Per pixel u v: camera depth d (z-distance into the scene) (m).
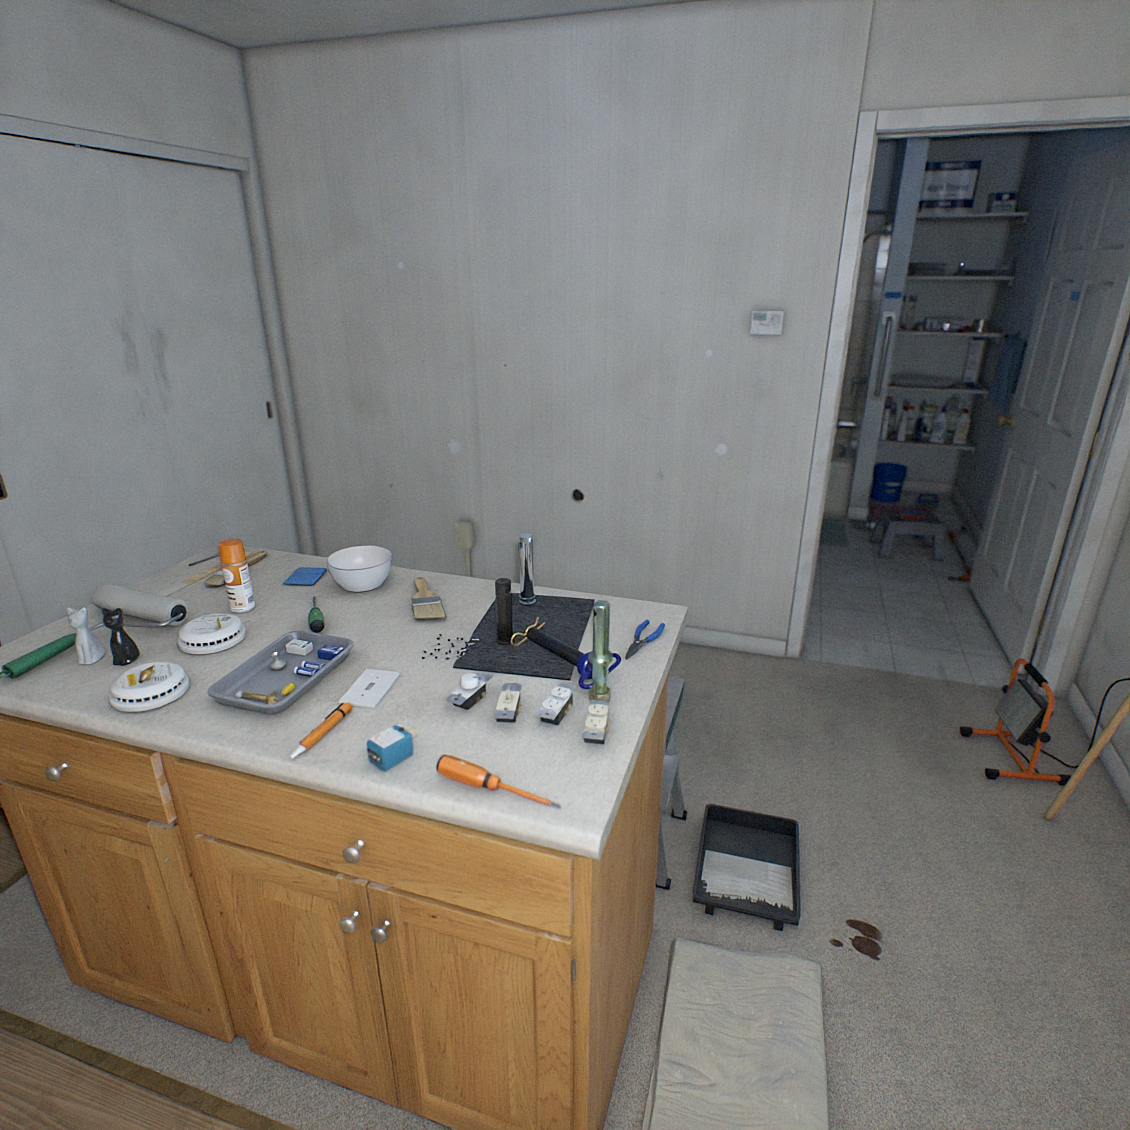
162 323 2.809
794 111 2.442
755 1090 1.508
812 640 3.340
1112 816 2.281
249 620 1.560
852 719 2.764
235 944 1.371
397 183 2.954
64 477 2.461
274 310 3.310
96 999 1.723
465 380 3.185
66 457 2.459
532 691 1.299
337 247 3.140
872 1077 1.554
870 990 1.739
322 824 1.156
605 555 3.291
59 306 2.376
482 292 3.013
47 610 2.460
